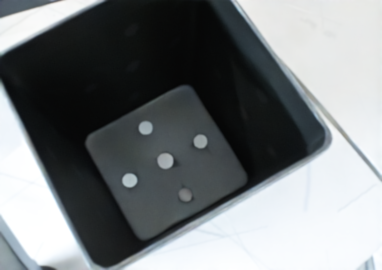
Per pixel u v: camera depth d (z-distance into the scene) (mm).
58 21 409
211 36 485
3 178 543
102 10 424
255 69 438
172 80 554
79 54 456
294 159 446
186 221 513
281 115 435
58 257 518
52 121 495
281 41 585
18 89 439
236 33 439
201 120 555
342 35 587
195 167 540
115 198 530
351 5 599
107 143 548
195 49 525
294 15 595
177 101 561
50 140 451
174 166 540
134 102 550
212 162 541
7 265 418
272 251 518
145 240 517
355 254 515
